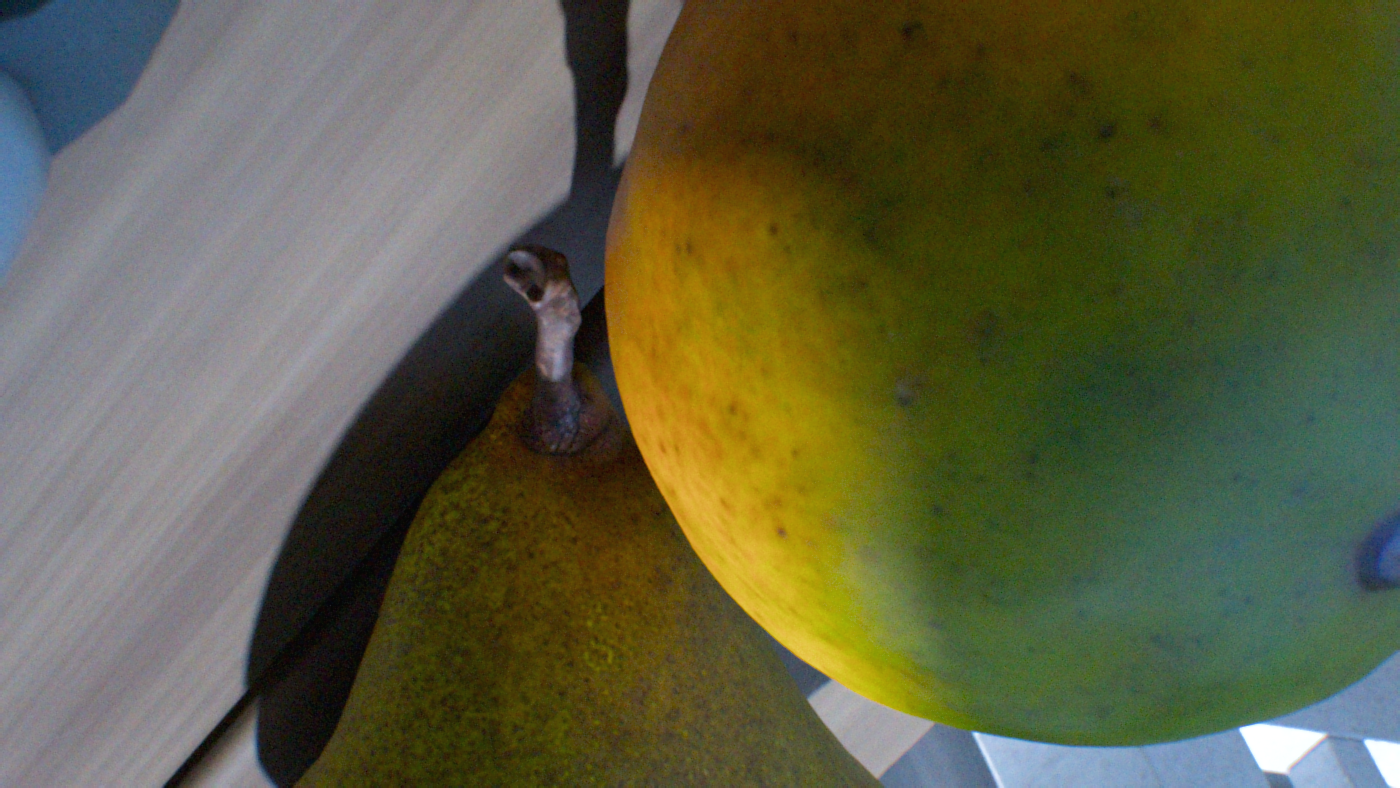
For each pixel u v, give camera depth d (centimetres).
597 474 30.5
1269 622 25.4
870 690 27.0
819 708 37.6
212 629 32.8
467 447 31.3
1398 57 23.9
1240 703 26.0
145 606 32.2
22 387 29.3
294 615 33.1
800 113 24.6
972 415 24.2
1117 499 24.4
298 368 30.3
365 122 28.3
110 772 34.0
